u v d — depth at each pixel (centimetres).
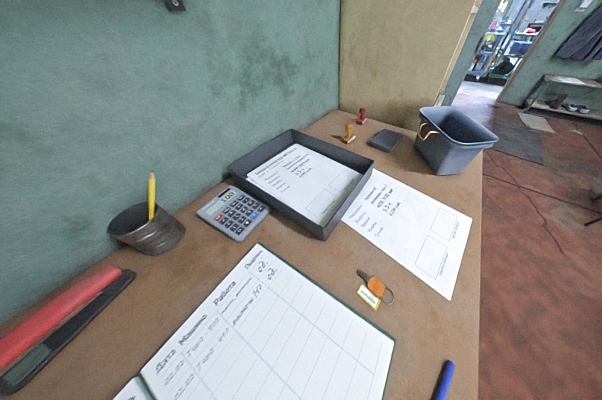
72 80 24.7
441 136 46.5
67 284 31.3
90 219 31.3
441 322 28.0
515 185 151.0
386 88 71.6
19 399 22.1
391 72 67.1
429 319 28.3
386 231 39.3
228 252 35.7
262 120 54.2
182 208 43.4
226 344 25.1
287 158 57.3
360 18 62.5
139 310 28.7
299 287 30.4
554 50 231.9
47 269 29.3
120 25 26.3
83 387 22.9
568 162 175.1
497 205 135.1
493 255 107.3
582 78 232.5
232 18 37.8
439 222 41.2
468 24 84.9
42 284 29.5
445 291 31.0
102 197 31.5
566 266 103.1
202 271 33.1
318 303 28.8
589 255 107.9
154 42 29.8
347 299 30.1
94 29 24.6
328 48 67.2
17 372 23.1
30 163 24.4
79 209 29.8
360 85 76.9
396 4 55.1
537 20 729.5
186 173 41.7
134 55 28.5
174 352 24.5
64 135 25.8
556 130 222.6
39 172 25.3
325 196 45.7
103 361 24.5
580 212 131.2
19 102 22.2
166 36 30.7
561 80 226.4
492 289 94.1
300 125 70.5
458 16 49.3
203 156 43.5
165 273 32.8
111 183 31.8
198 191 45.8
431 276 32.7
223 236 38.2
